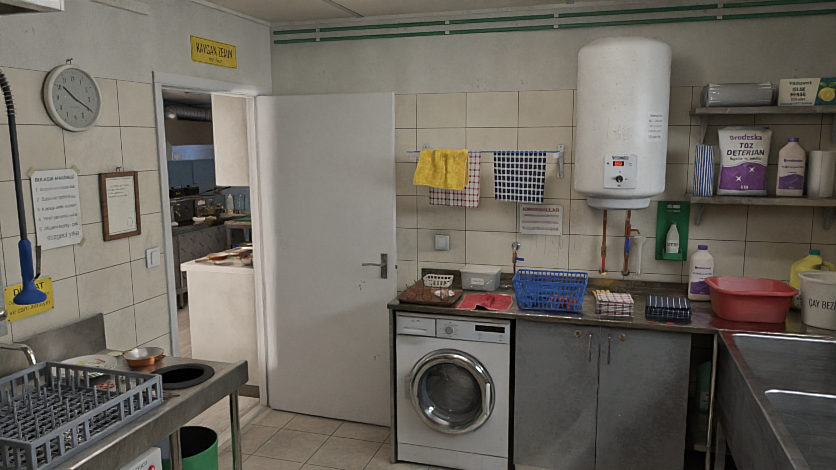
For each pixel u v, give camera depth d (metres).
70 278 2.478
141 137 2.823
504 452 3.171
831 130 3.052
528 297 3.186
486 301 3.097
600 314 2.961
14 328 2.250
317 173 3.666
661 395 2.883
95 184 2.580
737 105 2.955
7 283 2.217
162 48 2.933
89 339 2.550
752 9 3.074
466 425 3.162
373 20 3.637
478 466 3.227
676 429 2.886
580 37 3.323
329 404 3.872
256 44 3.703
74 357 2.481
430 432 3.275
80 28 2.478
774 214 3.178
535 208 3.518
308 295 3.807
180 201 6.579
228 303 4.157
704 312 2.995
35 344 2.308
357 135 3.549
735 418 2.329
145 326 2.894
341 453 3.460
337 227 3.675
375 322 3.686
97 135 2.581
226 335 4.200
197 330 4.263
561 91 3.391
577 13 3.270
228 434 3.683
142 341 2.879
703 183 3.059
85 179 2.530
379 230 3.591
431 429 3.271
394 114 3.496
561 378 3.008
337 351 3.798
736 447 2.293
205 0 3.186
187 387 2.224
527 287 3.277
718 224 3.261
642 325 2.832
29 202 2.289
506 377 3.109
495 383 3.131
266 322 3.988
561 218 3.484
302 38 3.781
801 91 2.898
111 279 2.684
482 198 3.605
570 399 3.011
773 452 1.808
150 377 2.084
